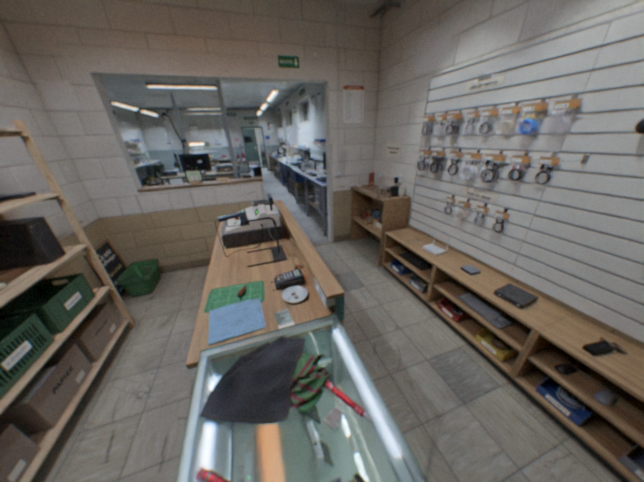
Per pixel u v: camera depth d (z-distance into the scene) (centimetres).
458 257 208.8
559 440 125.1
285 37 240.1
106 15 194.7
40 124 196.9
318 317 94.4
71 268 202.7
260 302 104.3
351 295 244.0
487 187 177.7
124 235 266.4
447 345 183.0
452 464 117.6
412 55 229.1
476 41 169.1
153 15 203.3
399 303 230.0
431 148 223.6
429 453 122.0
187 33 215.0
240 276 124.6
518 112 147.7
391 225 274.3
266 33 233.7
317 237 386.5
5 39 178.9
